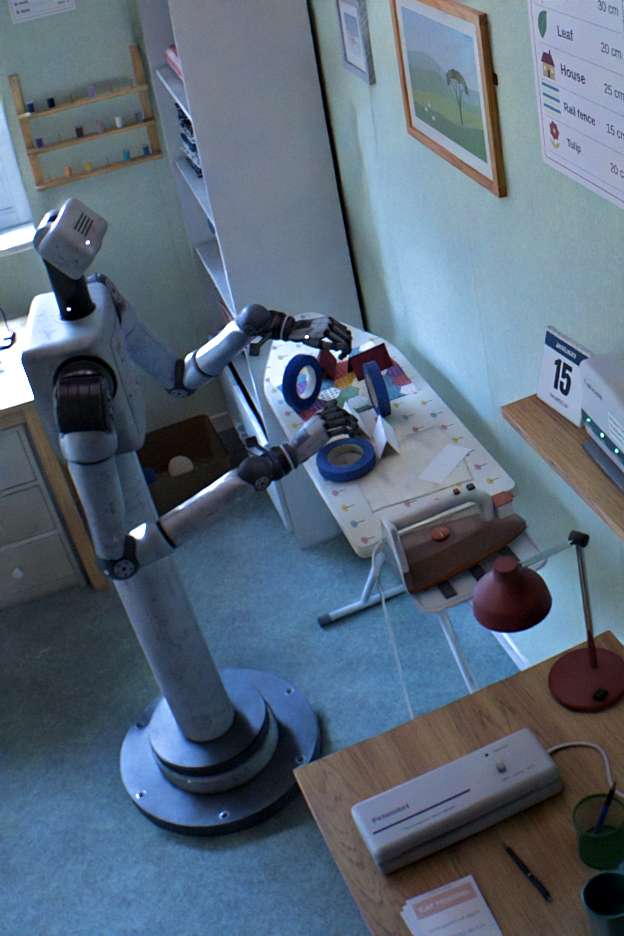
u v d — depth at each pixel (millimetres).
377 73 2473
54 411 1815
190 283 3716
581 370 1533
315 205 2987
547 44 1670
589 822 1590
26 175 3288
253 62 2766
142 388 3728
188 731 2406
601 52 1531
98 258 3505
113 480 1911
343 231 3057
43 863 2186
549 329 1664
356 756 1728
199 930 2054
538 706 1826
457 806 1556
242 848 2273
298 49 2822
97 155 3402
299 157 2918
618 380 1483
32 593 3064
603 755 1711
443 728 1785
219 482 2086
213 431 3654
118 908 2090
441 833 1533
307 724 2590
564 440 1589
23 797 2368
